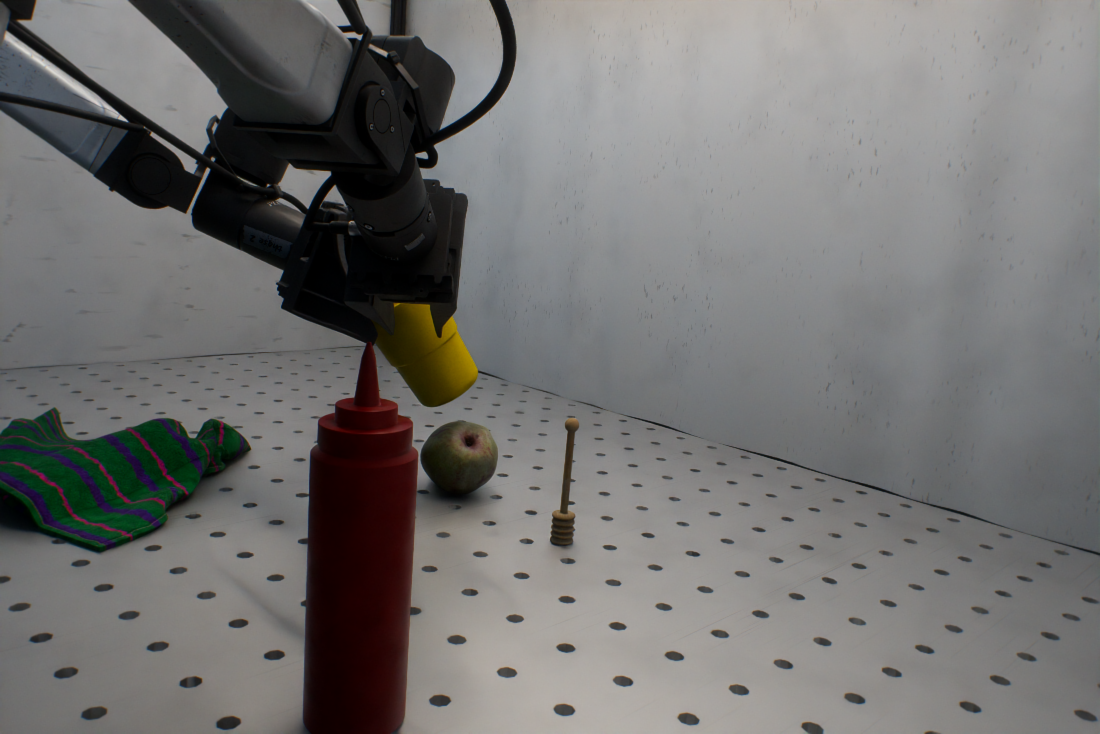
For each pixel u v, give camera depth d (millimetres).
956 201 898
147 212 1326
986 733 511
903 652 603
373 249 652
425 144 590
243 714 474
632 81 1192
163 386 1203
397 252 646
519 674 536
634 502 872
